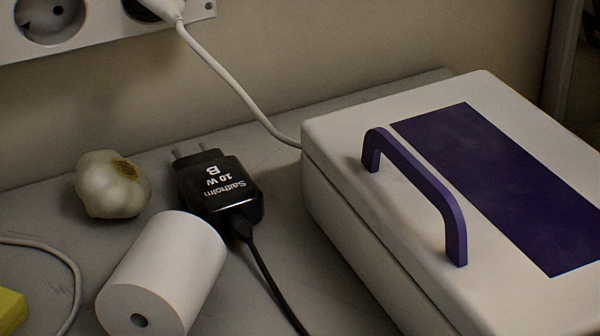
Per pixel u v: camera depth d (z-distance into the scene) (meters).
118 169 0.534
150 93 0.590
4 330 0.464
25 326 0.474
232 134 0.621
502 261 0.407
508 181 0.456
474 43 0.700
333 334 0.463
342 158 0.477
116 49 0.563
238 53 0.606
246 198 0.522
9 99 0.548
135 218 0.546
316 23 0.623
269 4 0.597
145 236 0.463
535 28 0.722
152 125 0.604
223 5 0.582
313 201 0.521
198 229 0.467
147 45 0.572
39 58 0.543
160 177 0.581
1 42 0.484
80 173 0.526
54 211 0.554
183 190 0.536
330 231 0.508
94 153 0.538
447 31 0.681
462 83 0.539
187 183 0.534
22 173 0.578
